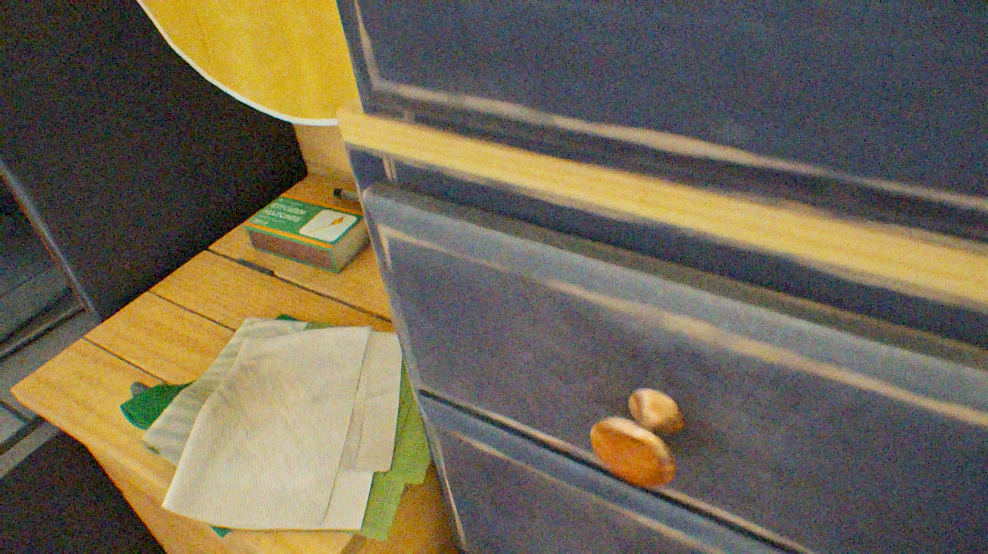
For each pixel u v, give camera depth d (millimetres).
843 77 208
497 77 276
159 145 737
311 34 536
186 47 628
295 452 557
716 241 292
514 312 357
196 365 664
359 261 758
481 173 341
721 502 357
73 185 675
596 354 342
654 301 305
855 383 270
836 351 270
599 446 330
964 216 215
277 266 767
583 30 244
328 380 609
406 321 416
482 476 481
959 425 257
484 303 366
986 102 193
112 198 710
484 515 515
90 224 699
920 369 257
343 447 561
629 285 309
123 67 684
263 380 618
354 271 746
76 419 629
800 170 232
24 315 832
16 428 698
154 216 754
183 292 750
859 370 268
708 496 360
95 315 733
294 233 749
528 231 338
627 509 409
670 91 240
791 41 210
